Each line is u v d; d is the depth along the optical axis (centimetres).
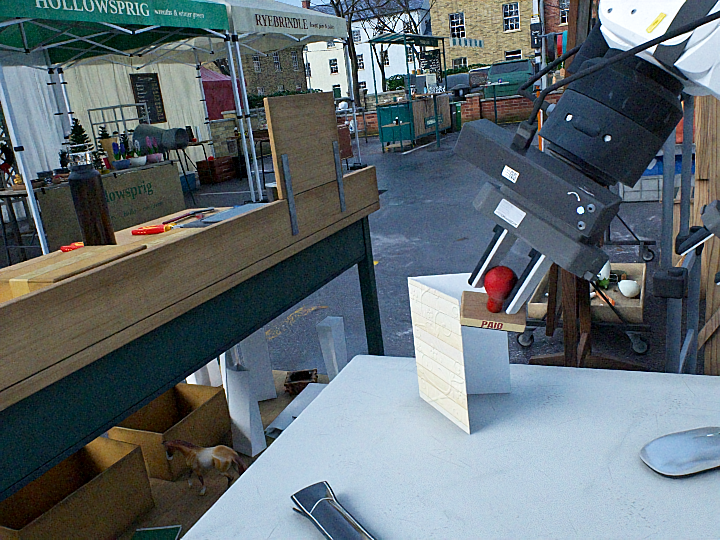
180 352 120.1
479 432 78.5
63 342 92.5
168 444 152.3
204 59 1104.5
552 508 63.2
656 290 133.6
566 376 90.0
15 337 85.7
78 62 887.7
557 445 73.7
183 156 1081.9
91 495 136.3
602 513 61.7
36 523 125.0
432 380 84.6
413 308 85.2
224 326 132.1
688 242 90.4
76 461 160.4
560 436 75.5
